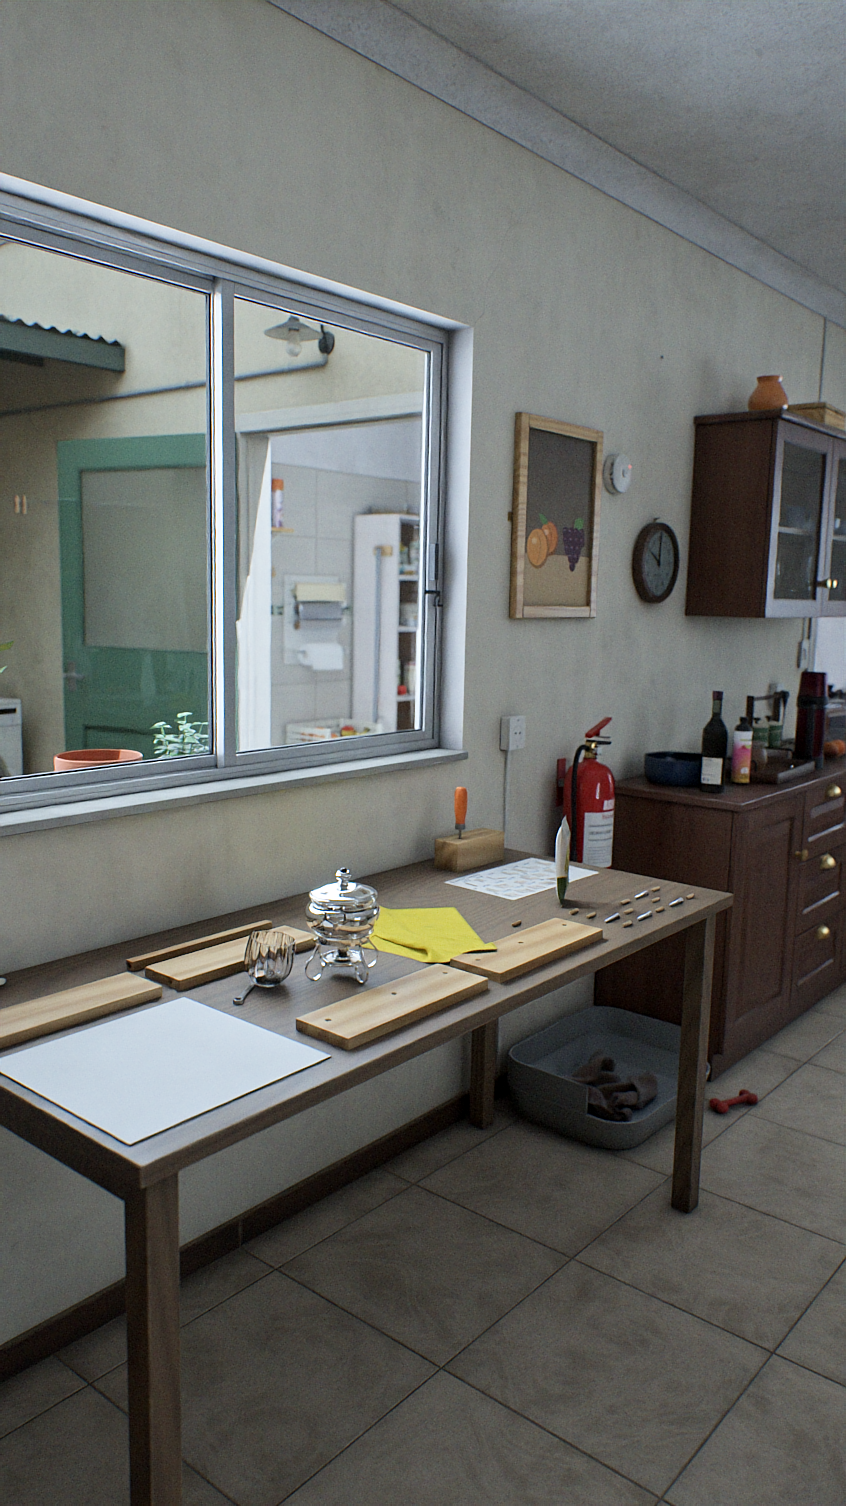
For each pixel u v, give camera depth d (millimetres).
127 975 1823
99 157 1850
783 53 2390
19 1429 1858
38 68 1751
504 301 2741
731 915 3150
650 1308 2210
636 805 3311
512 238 2738
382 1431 1871
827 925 3794
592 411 3106
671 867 3256
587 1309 2203
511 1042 3145
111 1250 2124
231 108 2045
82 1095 1424
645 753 3458
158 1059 1537
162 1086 1455
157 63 1915
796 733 3764
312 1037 1632
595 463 3114
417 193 2457
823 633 8072
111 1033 1623
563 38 2348
